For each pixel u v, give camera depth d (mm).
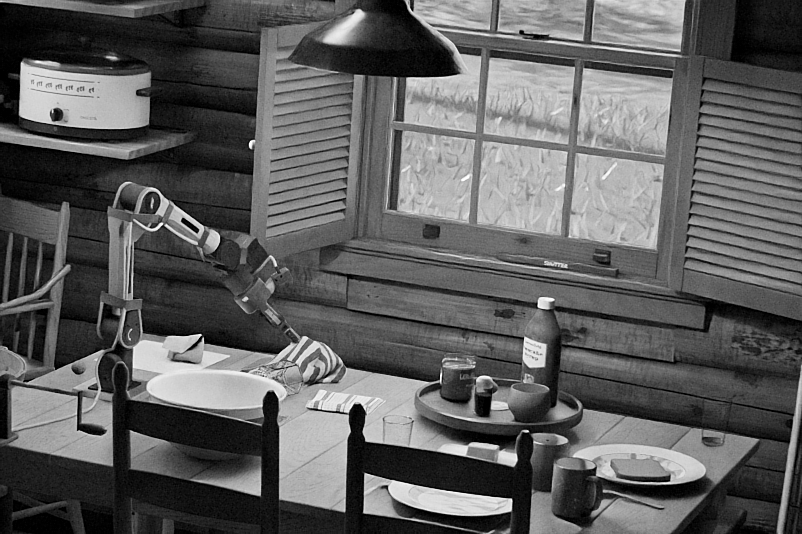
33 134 5736
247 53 5874
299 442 4779
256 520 4308
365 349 5869
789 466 5406
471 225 5732
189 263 6015
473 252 5727
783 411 5474
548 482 4555
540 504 4485
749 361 5488
